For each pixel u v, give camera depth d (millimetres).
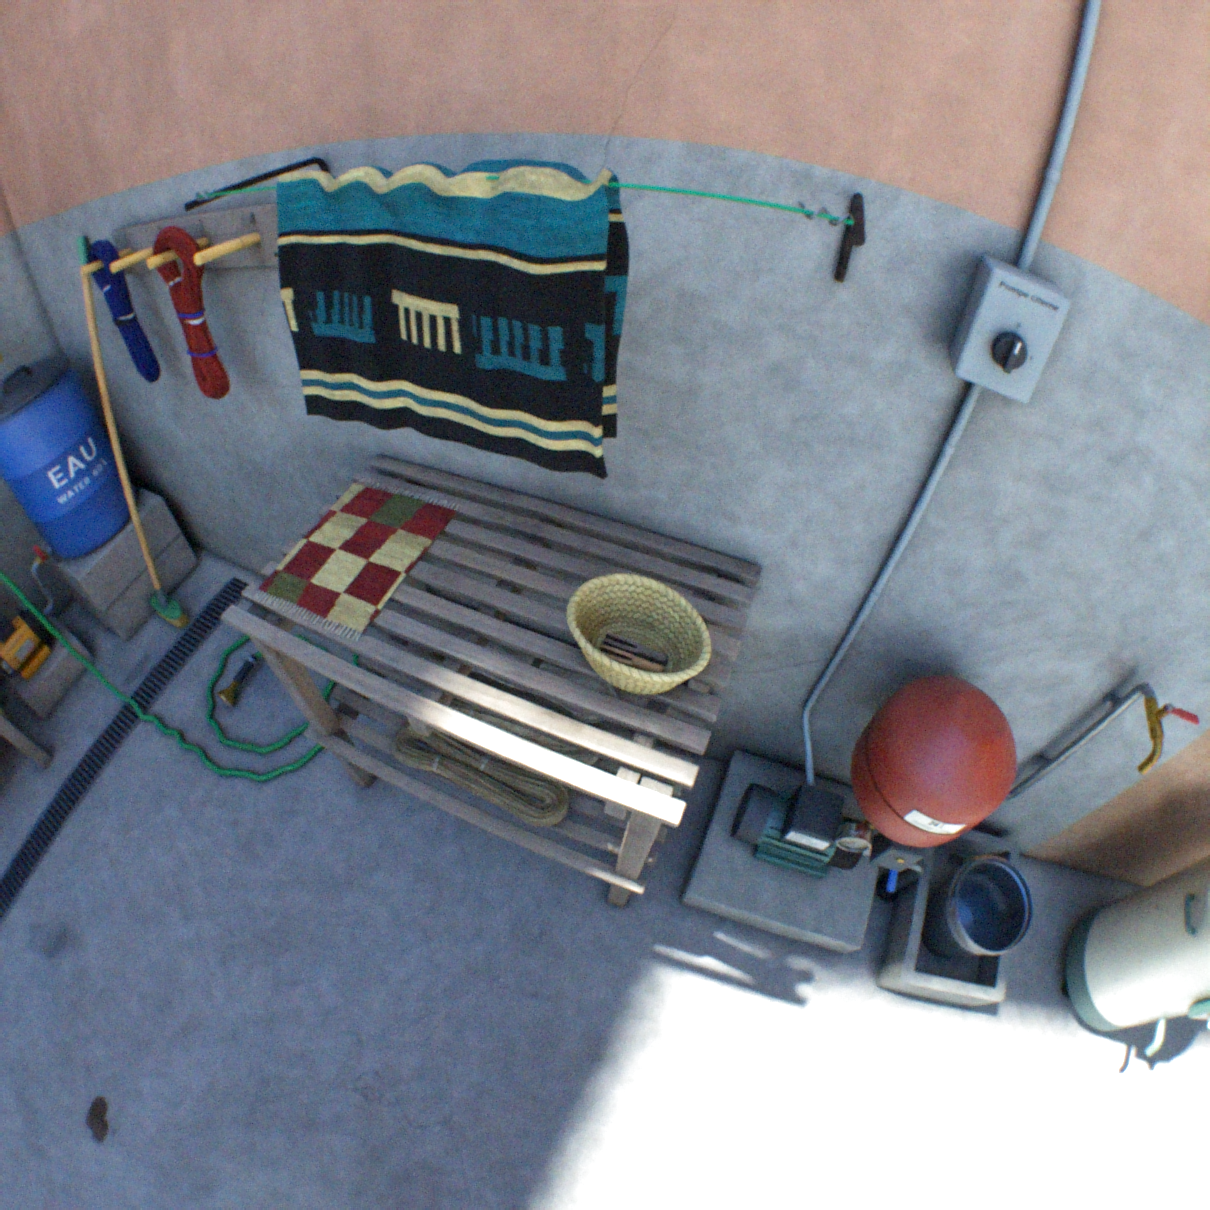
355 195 478
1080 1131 732
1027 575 752
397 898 1250
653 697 818
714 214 604
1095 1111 756
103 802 1315
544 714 789
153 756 1432
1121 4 209
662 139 555
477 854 1335
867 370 667
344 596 907
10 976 913
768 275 635
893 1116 881
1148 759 647
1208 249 330
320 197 492
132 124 715
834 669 1062
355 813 1384
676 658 837
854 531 852
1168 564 604
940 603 868
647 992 1126
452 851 1337
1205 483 500
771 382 741
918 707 816
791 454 807
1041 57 304
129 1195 630
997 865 1061
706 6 414
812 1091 950
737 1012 1088
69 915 1079
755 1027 1062
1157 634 683
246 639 1713
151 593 1751
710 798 1441
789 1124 903
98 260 899
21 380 1176
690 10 423
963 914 1159
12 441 1129
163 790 1367
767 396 758
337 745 1190
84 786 1335
